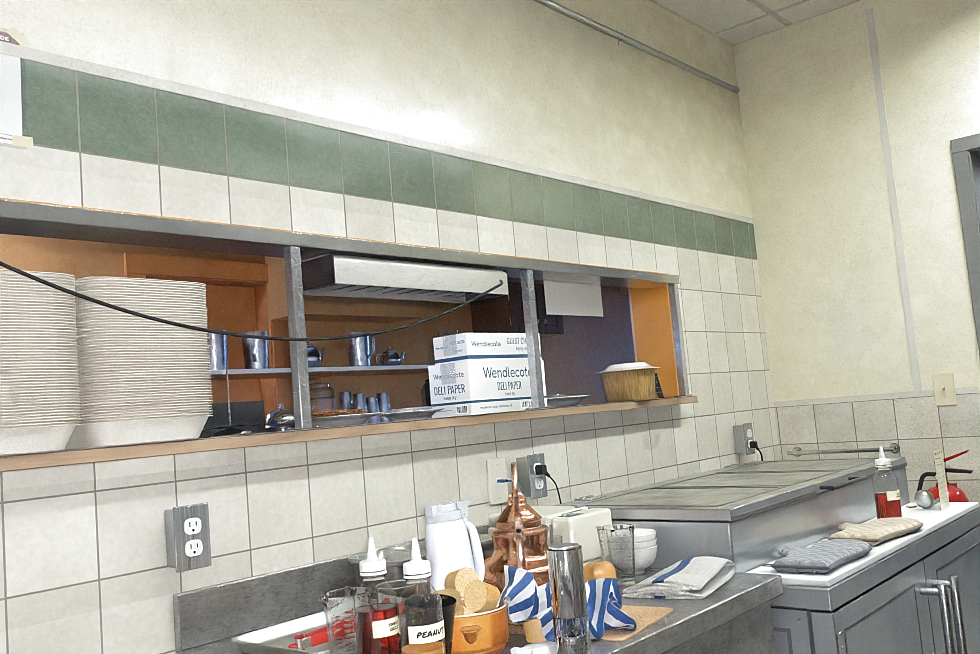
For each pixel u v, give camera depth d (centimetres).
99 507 156.0
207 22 184.8
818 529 226.6
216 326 426.8
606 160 291.9
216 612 167.6
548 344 600.9
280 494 183.8
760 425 351.5
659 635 147.5
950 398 319.3
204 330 157.4
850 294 343.3
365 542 198.6
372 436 203.9
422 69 231.6
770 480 244.1
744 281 356.7
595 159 287.1
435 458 217.8
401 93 224.7
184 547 161.4
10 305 139.4
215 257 419.6
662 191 316.7
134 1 173.0
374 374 477.1
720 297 339.7
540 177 263.9
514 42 262.6
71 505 152.5
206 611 166.1
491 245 243.4
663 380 310.4
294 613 180.2
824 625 179.2
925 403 325.3
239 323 436.4
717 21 349.6
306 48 203.6
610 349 655.3
